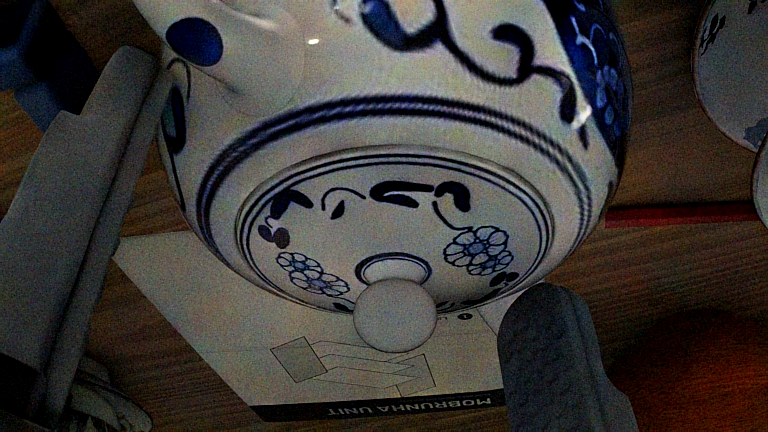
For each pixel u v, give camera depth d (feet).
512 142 0.401
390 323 0.427
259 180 0.421
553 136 0.408
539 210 0.438
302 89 0.388
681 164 0.841
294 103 0.391
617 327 1.187
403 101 0.383
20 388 0.226
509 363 0.533
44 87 0.635
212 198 0.447
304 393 1.398
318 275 0.475
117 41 0.693
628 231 0.957
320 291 0.497
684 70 0.718
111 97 0.371
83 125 0.341
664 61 0.709
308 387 1.373
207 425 1.590
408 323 0.428
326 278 0.476
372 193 0.414
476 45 0.382
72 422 1.180
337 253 0.450
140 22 0.675
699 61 0.636
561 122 0.407
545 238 0.461
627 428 0.453
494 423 1.560
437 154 0.398
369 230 0.432
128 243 0.979
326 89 0.385
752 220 0.891
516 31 0.389
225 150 0.418
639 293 1.094
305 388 1.377
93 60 0.713
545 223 0.449
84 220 0.304
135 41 0.694
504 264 0.473
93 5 0.656
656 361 1.030
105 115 0.358
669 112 0.769
